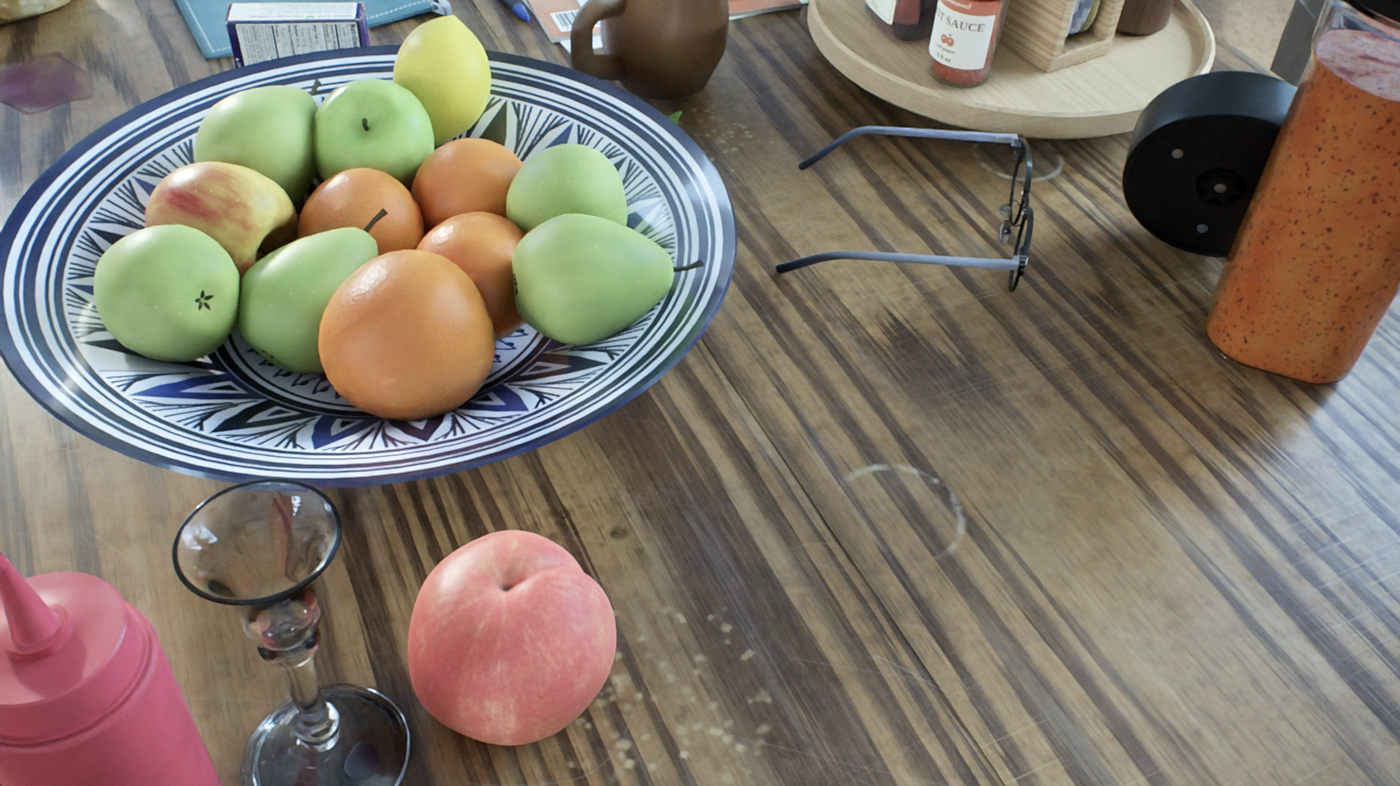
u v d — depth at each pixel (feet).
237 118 2.203
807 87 2.975
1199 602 1.900
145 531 1.902
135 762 1.149
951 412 2.179
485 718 1.523
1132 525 2.008
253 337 2.010
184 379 1.983
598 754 1.665
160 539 1.892
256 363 2.113
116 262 1.897
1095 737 1.720
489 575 1.569
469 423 1.887
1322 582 1.941
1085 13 2.838
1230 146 2.331
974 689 1.767
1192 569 1.947
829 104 2.922
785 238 2.528
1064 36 2.804
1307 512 2.048
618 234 2.001
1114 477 2.084
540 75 2.539
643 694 1.736
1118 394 2.235
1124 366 2.291
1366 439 2.182
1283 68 4.190
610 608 1.623
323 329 1.896
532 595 1.542
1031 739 1.713
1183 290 2.467
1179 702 1.768
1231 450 2.145
